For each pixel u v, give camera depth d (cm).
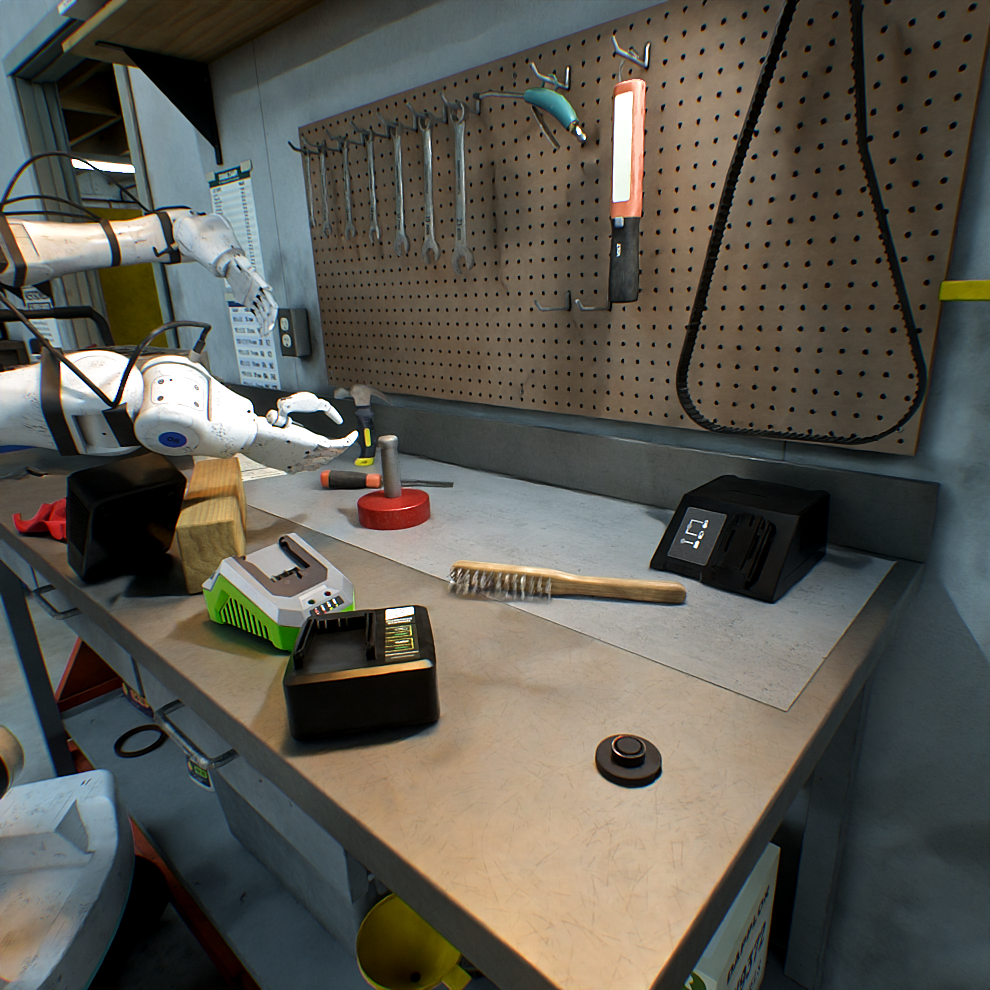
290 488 117.8
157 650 65.4
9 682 223.1
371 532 94.9
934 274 70.2
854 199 73.3
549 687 57.0
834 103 72.2
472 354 119.3
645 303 93.7
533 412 116.2
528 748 49.6
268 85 142.8
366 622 56.7
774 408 85.3
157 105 177.6
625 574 78.2
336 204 134.1
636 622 67.1
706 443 95.5
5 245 111.7
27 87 245.8
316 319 153.6
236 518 80.9
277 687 58.5
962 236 69.7
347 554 87.5
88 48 143.4
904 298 67.1
